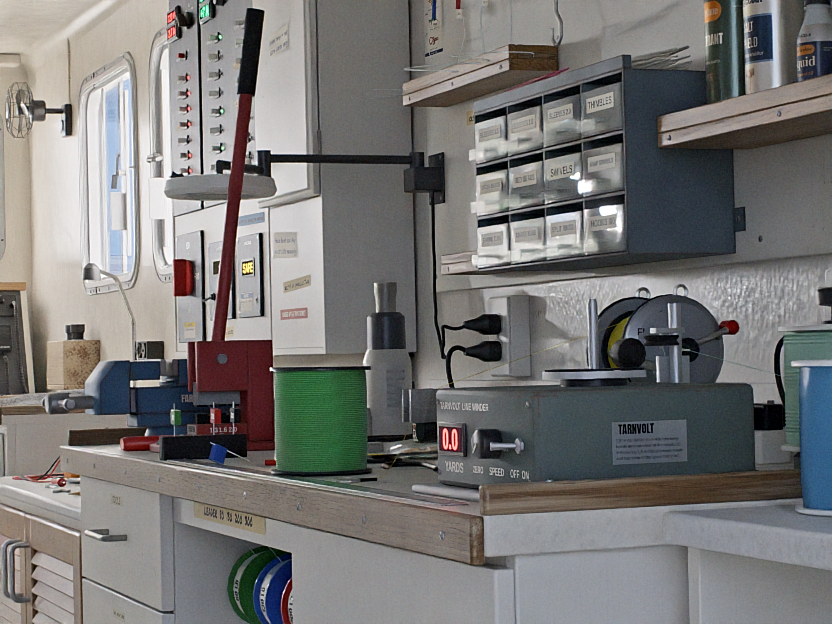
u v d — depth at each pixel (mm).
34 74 6403
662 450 1681
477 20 3055
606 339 2168
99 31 5524
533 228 2533
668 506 1632
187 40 4022
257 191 2852
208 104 3885
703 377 2110
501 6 2971
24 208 6497
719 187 2347
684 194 2330
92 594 2967
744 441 1710
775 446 2170
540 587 1599
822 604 1602
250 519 2267
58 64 6049
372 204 3308
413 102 3104
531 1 2873
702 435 1695
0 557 3815
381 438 2913
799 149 2225
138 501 2690
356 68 3304
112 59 5382
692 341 2080
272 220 3536
